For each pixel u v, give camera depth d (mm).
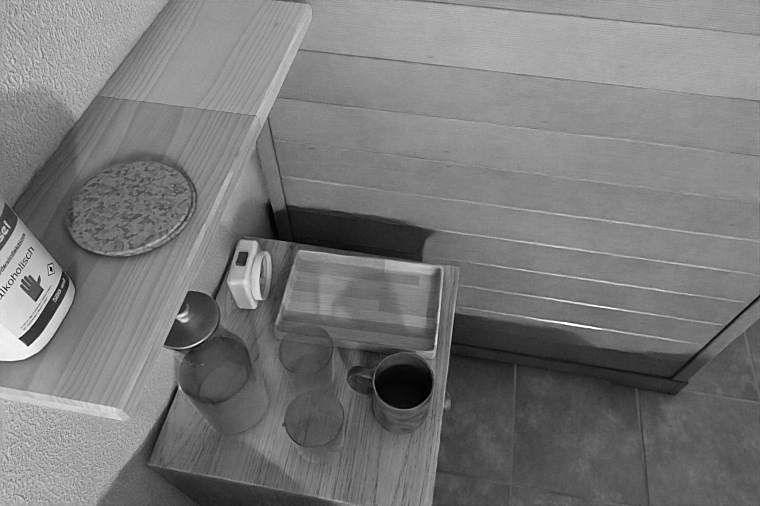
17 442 507
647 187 882
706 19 653
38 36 462
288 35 606
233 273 822
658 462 1324
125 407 363
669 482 1297
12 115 447
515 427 1372
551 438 1357
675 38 678
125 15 573
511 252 1078
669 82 726
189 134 511
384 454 749
